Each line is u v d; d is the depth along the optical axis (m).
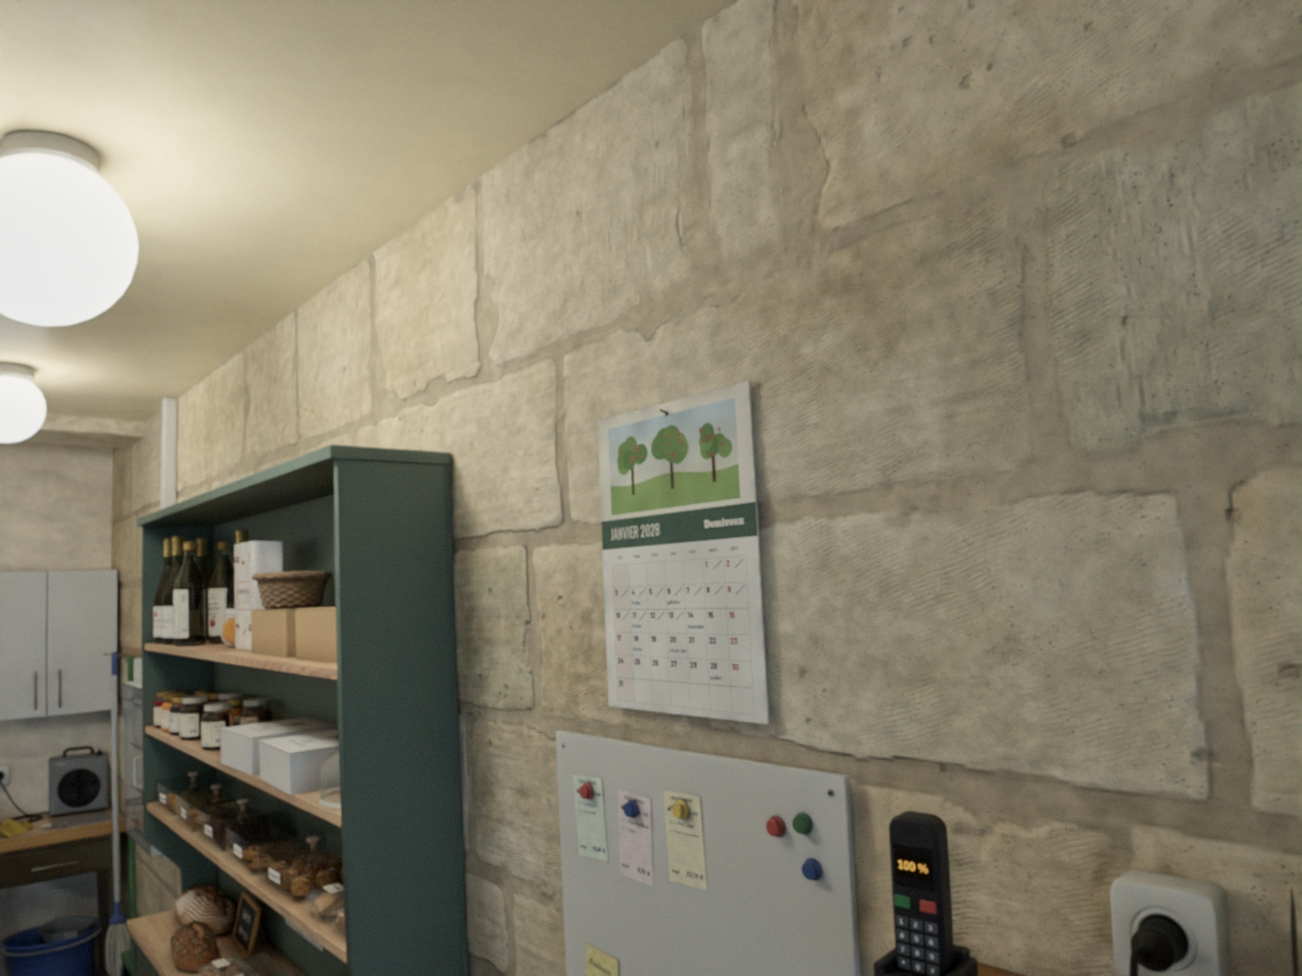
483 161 1.536
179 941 2.131
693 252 1.170
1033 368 0.822
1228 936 0.667
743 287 1.101
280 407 2.342
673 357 1.190
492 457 1.523
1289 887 0.644
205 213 1.670
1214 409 0.705
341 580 1.454
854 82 0.980
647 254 1.240
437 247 1.707
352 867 1.407
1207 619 0.703
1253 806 0.669
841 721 0.964
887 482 0.937
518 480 1.457
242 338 2.504
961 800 0.861
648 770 1.174
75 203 1.288
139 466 3.657
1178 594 0.718
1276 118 0.668
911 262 0.921
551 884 1.358
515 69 1.260
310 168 1.519
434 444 1.685
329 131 1.399
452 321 1.644
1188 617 0.712
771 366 1.060
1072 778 0.777
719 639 1.092
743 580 1.067
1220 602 0.696
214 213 1.673
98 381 2.885
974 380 0.863
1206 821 0.696
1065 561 0.790
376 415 1.897
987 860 0.832
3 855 3.307
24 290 1.280
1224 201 0.697
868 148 0.962
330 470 1.609
